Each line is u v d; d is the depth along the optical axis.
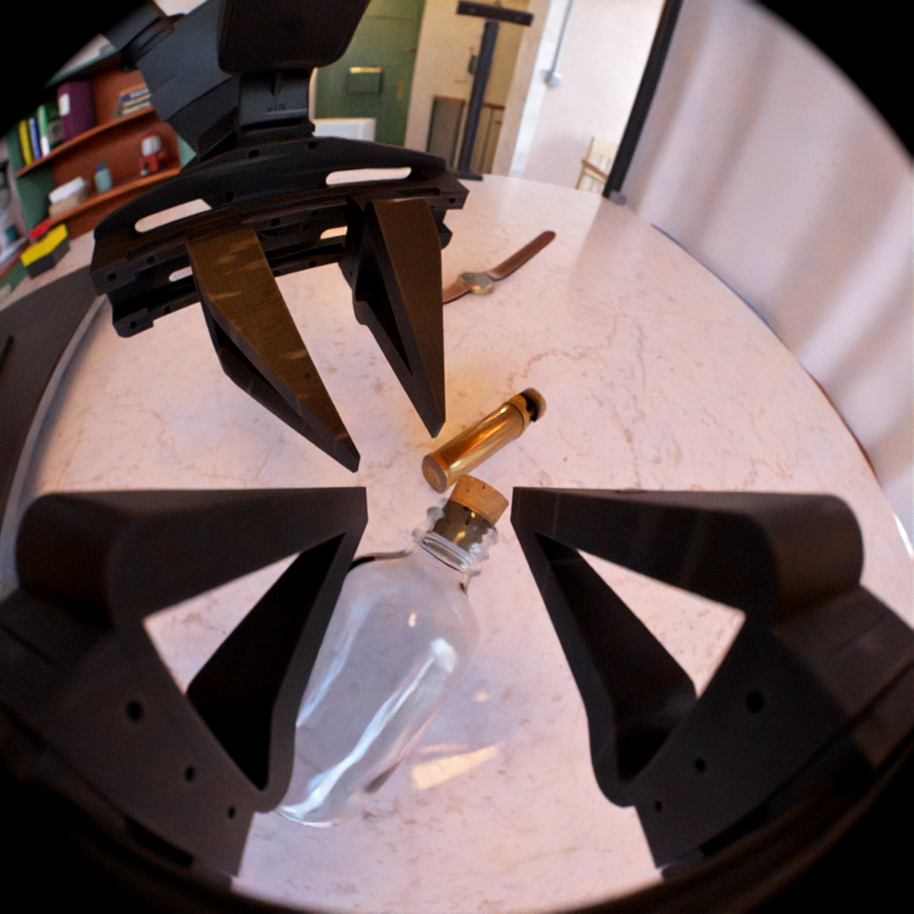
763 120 0.282
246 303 0.080
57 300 0.196
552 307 0.312
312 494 0.062
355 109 2.339
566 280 0.352
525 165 1.484
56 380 0.183
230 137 0.097
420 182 0.127
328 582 0.069
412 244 0.102
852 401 0.331
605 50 0.917
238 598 0.143
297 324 0.251
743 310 0.456
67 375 0.194
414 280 0.101
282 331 0.084
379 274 0.133
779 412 0.302
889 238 0.181
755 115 0.291
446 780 0.113
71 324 0.178
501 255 0.361
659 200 0.592
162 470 0.169
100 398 0.188
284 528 0.052
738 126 0.340
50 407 0.174
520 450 0.213
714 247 0.512
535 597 0.165
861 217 0.214
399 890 0.077
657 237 0.570
